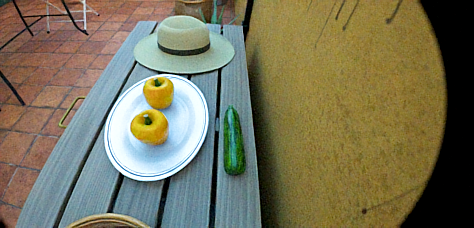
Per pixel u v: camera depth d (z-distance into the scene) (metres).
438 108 0.132
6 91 1.269
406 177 0.157
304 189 0.356
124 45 0.809
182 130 0.519
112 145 0.462
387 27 0.195
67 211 0.375
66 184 0.415
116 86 0.637
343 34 0.279
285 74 0.517
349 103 0.259
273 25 0.659
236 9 2.066
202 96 0.576
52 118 1.120
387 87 0.195
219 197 0.409
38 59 1.533
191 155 0.447
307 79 0.392
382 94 0.202
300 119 0.408
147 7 2.262
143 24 0.942
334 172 0.274
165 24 0.721
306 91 0.392
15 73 1.407
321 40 0.344
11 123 1.081
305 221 0.332
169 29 0.671
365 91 0.230
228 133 0.474
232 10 2.232
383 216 0.172
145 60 0.732
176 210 0.389
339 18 0.289
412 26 0.160
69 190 0.412
